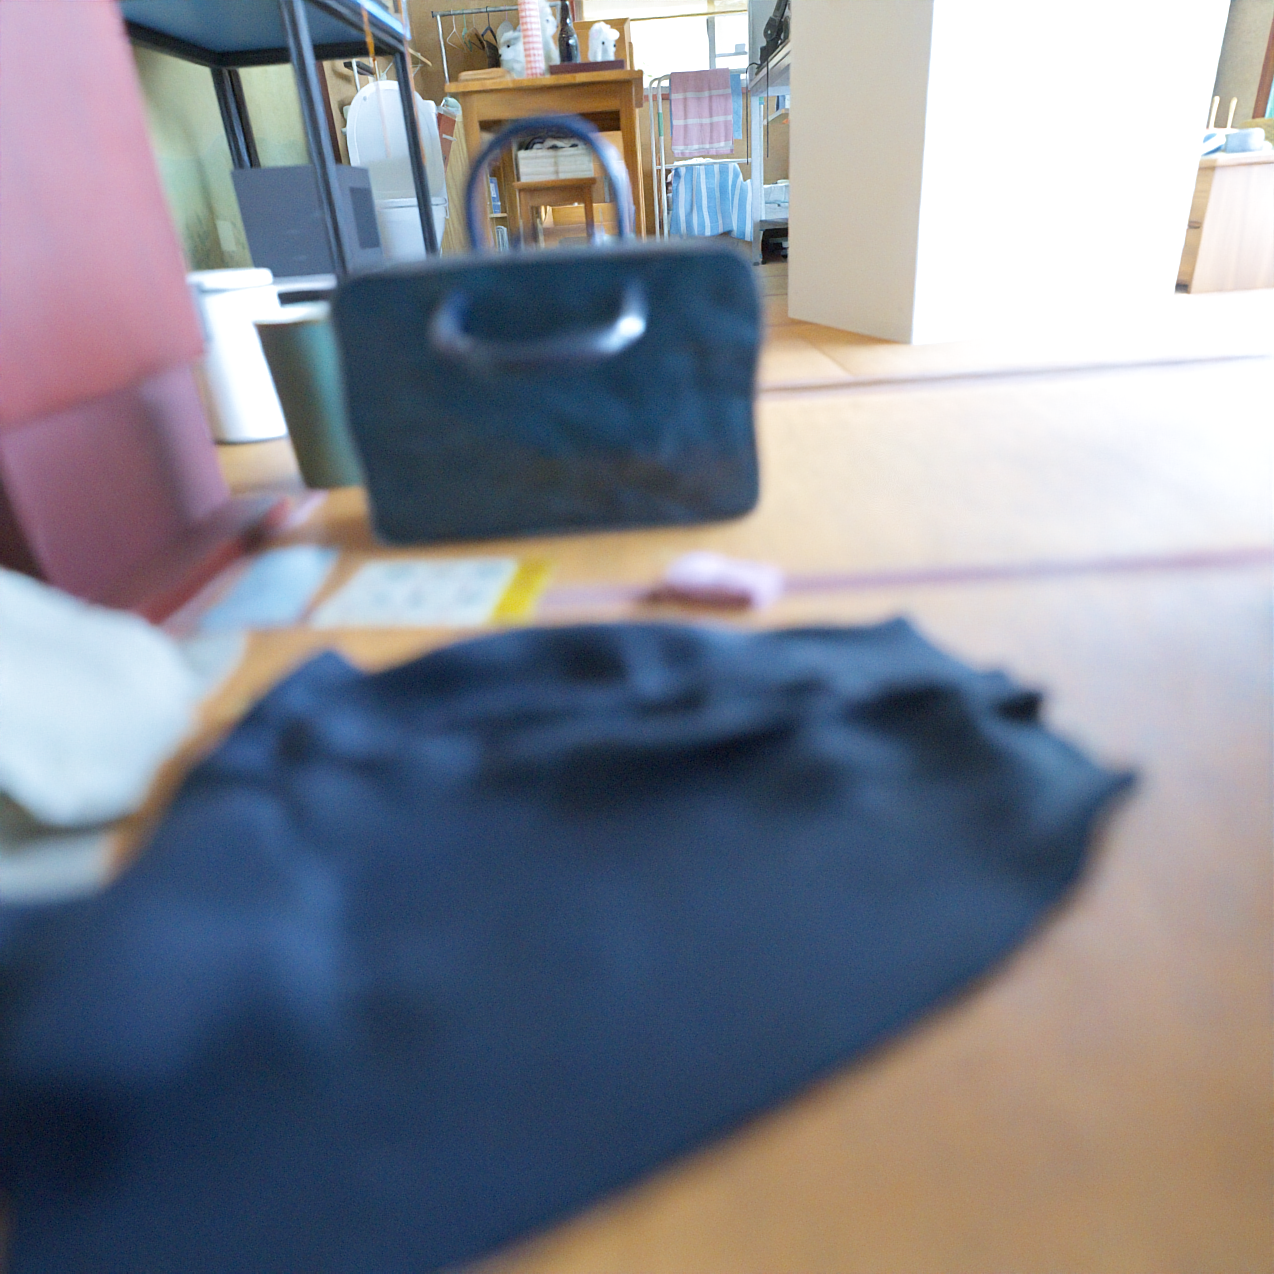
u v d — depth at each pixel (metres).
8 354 0.725
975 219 1.958
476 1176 0.334
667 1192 0.328
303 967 0.394
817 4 2.189
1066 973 0.406
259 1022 0.370
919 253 1.956
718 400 0.922
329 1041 0.382
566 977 0.417
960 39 1.792
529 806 0.537
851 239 2.226
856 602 0.785
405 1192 0.330
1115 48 1.880
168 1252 0.315
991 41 1.809
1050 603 0.756
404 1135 0.350
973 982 0.400
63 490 0.811
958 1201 0.318
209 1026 0.360
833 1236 0.310
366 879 0.489
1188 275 2.506
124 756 0.588
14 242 0.740
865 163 2.101
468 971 0.421
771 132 5.721
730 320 0.888
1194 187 2.455
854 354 1.975
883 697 0.591
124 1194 0.329
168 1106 0.344
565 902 0.463
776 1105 0.353
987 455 1.177
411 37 5.399
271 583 0.922
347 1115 0.359
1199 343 1.813
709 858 0.486
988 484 1.064
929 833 0.492
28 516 0.764
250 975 0.377
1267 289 2.495
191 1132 0.346
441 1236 0.315
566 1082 0.367
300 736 0.584
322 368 1.156
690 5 5.440
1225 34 3.161
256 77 3.158
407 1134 0.350
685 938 0.434
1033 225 1.999
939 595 0.787
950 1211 0.315
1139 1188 0.318
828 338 2.219
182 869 0.419
